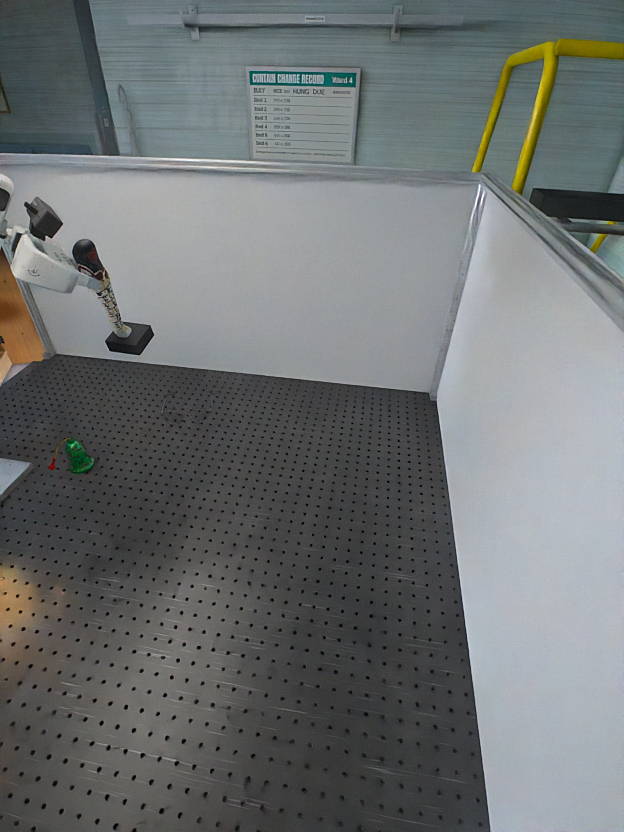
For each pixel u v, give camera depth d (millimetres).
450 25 1355
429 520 884
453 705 612
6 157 1008
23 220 1123
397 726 590
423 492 946
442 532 860
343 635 692
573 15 1353
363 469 1000
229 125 1722
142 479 958
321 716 599
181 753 560
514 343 637
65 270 598
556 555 437
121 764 548
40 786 525
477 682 618
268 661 657
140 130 1785
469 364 895
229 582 763
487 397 743
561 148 1585
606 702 328
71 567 777
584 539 389
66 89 4889
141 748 563
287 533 851
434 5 1400
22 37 4621
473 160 1658
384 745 572
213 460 1013
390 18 1369
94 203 1065
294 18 1408
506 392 648
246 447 1053
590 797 327
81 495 916
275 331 1214
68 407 1166
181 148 1804
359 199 965
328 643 681
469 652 671
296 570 786
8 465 957
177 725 585
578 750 354
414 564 800
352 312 1141
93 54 4790
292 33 1508
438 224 971
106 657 654
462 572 766
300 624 705
